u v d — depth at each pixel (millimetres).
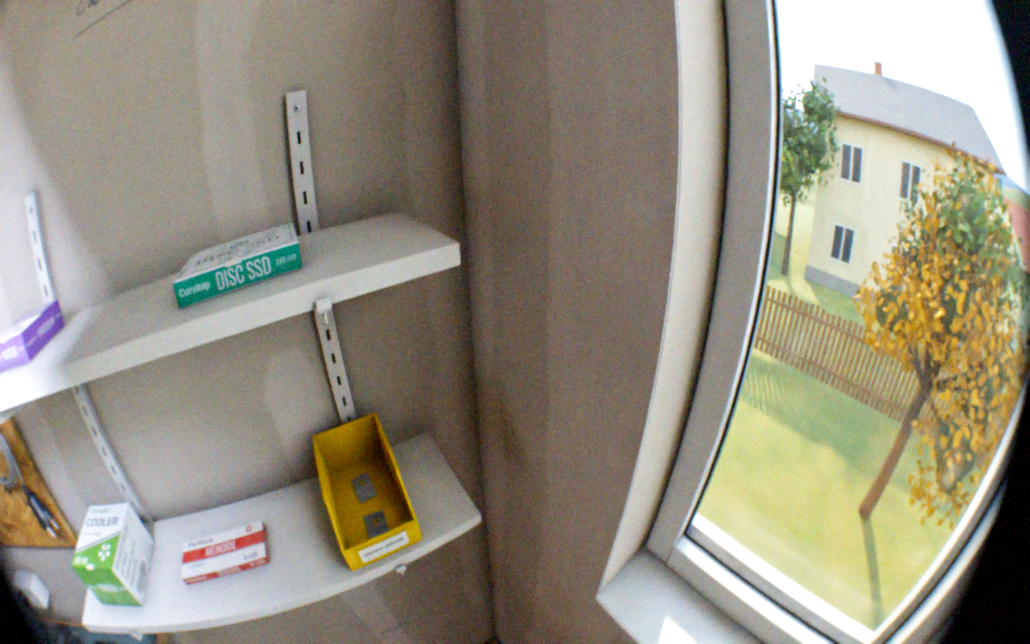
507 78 374
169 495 314
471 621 848
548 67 314
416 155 466
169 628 166
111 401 247
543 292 393
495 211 451
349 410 472
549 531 476
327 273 259
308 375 438
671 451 371
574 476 396
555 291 373
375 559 341
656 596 366
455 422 611
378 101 418
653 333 266
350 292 260
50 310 132
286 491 418
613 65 249
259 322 221
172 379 314
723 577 318
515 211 412
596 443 351
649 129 234
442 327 552
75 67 145
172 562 243
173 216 290
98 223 217
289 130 351
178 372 319
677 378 309
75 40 133
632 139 251
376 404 511
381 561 344
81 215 196
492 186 446
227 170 325
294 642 490
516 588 662
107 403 242
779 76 223
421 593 679
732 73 249
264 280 251
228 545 296
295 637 490
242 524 346
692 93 218
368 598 587
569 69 291
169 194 282
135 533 216
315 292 243
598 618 388
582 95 286
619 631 344
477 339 572
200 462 349
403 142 451
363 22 378
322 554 339
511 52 358
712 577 326
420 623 711
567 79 297
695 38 210
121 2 170
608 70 254
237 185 336
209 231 324
